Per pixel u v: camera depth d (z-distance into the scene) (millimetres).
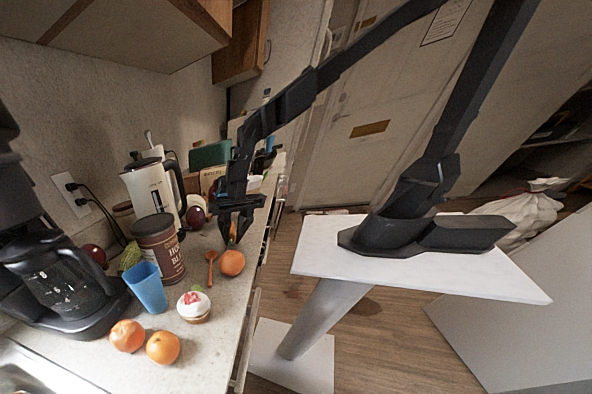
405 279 358
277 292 1497
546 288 670
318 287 636
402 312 1136
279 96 243
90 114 503
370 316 1164
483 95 252
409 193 370
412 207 368
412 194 365
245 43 997
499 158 1629
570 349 605
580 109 1618
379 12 1330
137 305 369
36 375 291
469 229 350
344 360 1009
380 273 383
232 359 240
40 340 356
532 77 1316
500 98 1419
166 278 379
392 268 385
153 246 314
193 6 419
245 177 333
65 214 494
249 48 1005
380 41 216
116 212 559
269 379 1012
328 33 1091
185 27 472
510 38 215
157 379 242
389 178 1961
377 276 379
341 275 403
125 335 251
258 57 1043
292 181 2318
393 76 1503
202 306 269
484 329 824
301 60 1184
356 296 550
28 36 349
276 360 1080
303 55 1167
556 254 658
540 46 1231
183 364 250
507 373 737
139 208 459
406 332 1044
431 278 346
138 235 297
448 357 912
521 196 1067
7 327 411
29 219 208
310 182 2257
